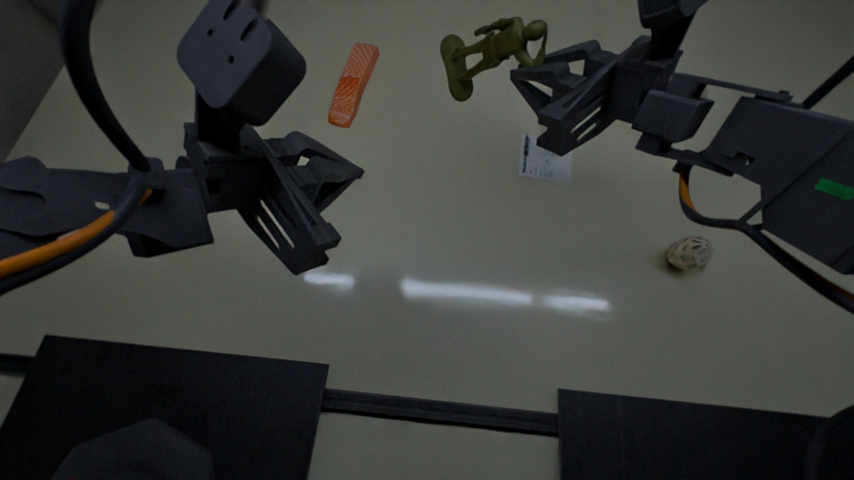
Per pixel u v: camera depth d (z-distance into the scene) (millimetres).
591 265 475
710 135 546
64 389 405
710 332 441
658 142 248
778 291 458
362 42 629
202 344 446
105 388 405
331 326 451
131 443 376
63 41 101
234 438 384
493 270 474
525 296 461
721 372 424
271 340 446
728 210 500
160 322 457
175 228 177
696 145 540
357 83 565
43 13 975
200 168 190
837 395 413
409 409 398
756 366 426
